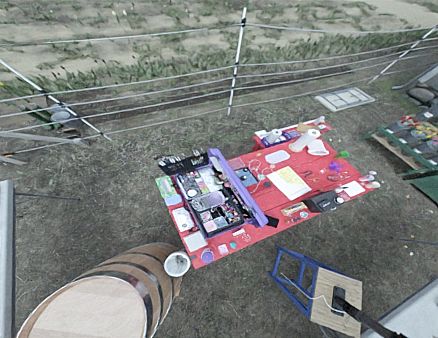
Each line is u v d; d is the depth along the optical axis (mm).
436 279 1060
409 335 882
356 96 3009
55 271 1478
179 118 2493
